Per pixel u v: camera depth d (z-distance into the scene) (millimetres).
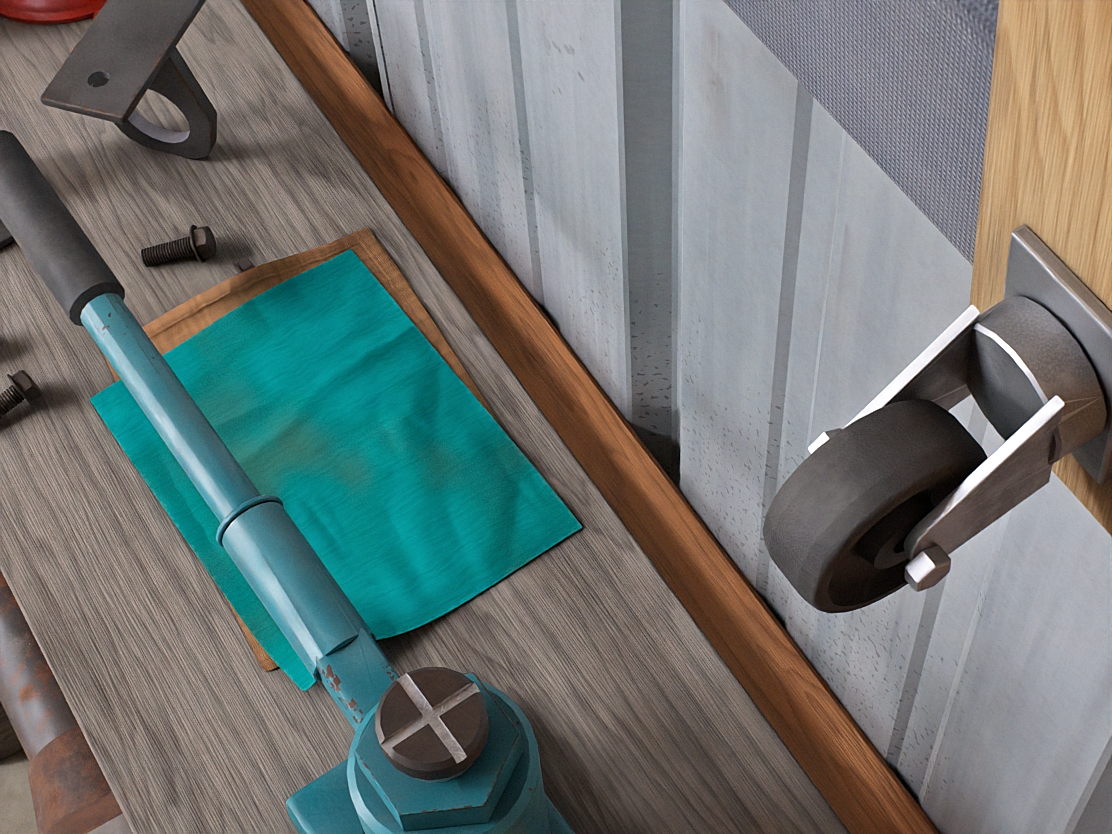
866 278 619
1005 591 639
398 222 984
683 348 813
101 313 806
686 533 899
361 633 729
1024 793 710
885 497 378
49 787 1432
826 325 666
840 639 812
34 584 876
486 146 930
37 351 950
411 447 905
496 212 970
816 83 495
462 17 867
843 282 636
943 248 563
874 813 818
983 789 746
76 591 873
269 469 902
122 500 899
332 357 935
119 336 800
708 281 748
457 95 933
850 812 819
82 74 935
